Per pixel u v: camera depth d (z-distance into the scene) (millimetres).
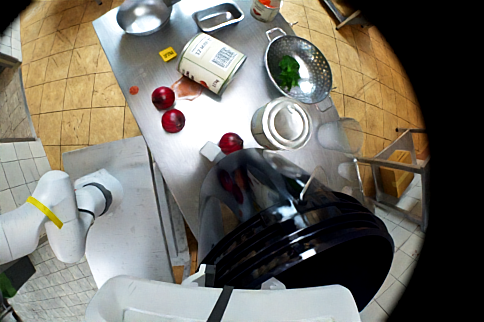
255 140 709
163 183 1412
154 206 842
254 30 645
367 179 1580
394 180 1138
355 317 92
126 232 866
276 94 683
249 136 711
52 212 443
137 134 1618
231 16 636
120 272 900
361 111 1485
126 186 835
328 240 155
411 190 1167
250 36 650
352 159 701
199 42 525
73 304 1939
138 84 698
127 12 618
